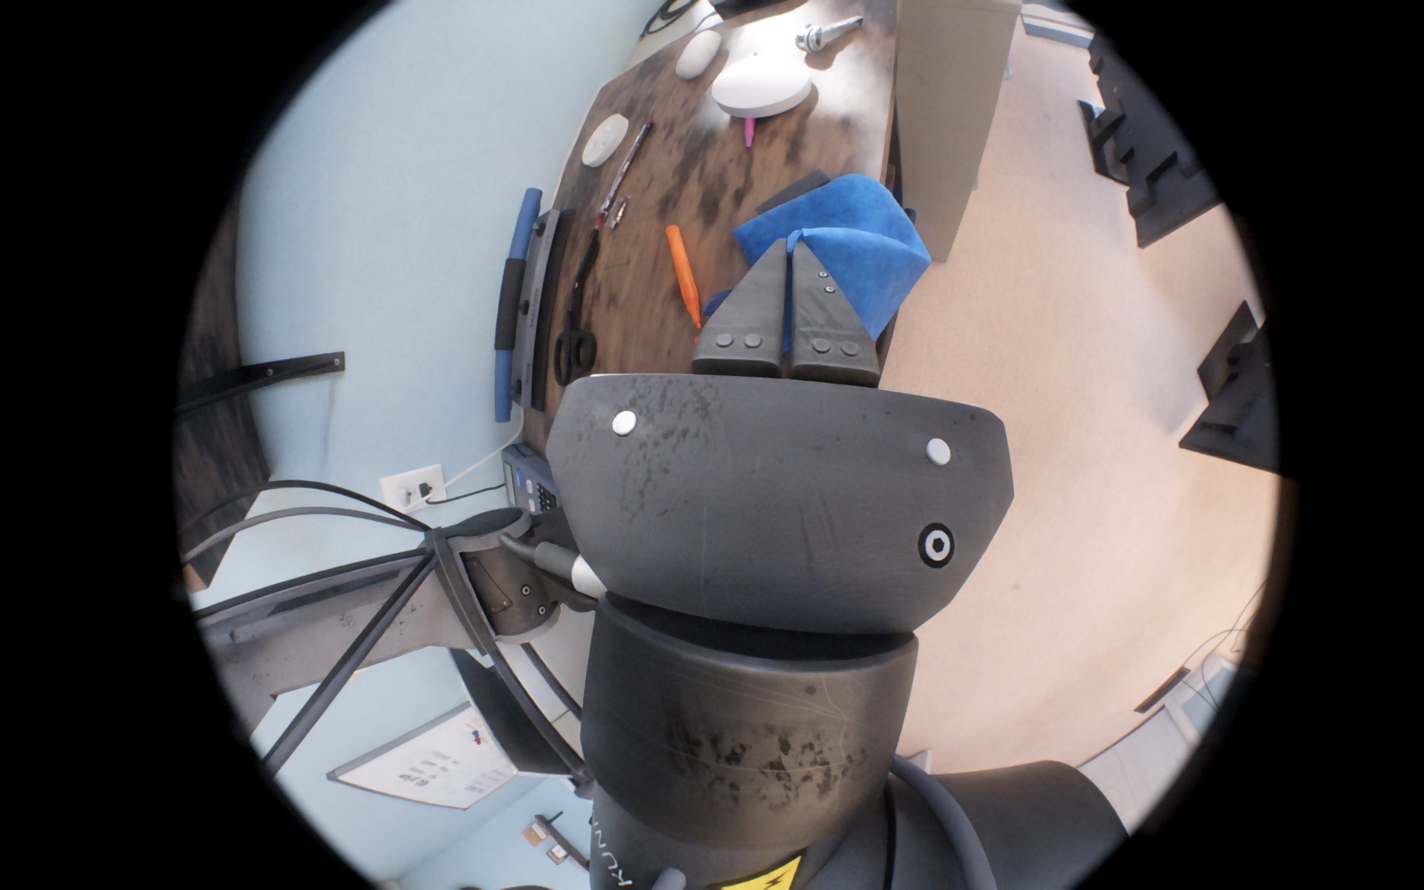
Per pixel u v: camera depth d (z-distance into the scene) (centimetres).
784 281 8.3
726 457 5.3
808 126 11.5
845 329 6.6
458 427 32.8
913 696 80.4
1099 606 34.9
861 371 6.1
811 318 6.9
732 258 17.1
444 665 33.6
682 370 21.0
